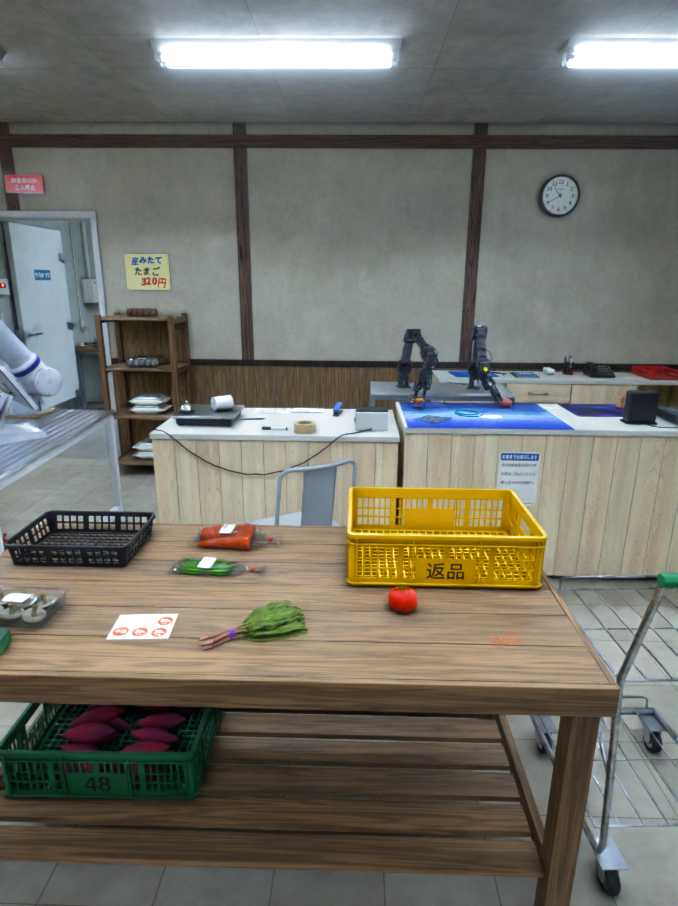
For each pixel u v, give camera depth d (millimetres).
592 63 2893
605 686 1155
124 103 3835
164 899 1477
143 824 1468
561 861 1305
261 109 3943
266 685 1167
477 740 1743
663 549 3020
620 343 4665
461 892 1500
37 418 3130
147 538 1793
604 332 4644
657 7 2453
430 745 1711
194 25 2661
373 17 2567
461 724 1794
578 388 4330
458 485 2948
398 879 1532
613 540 3012
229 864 1362
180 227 4500
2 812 1484
